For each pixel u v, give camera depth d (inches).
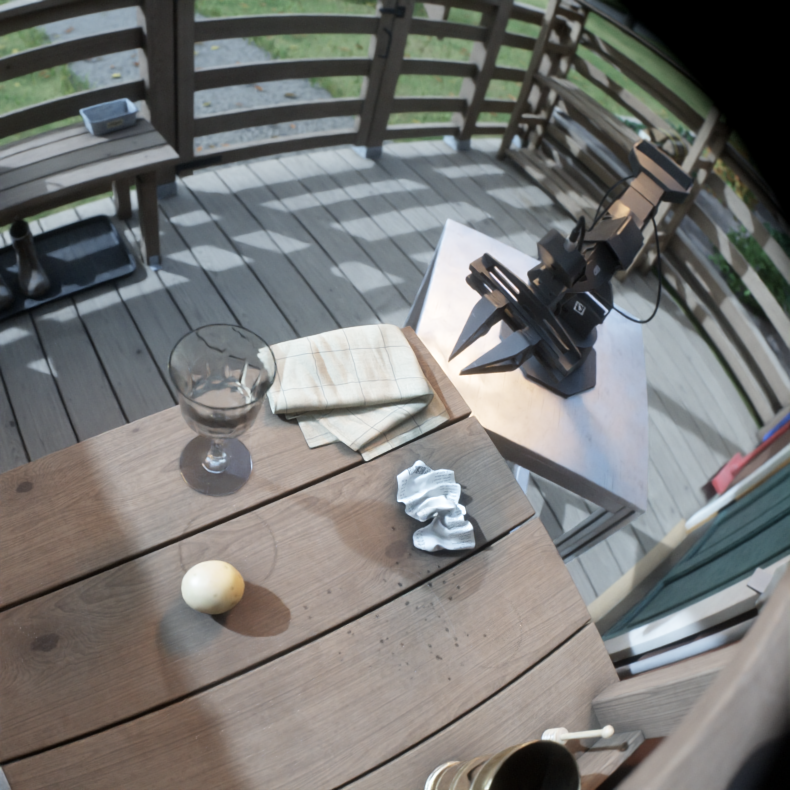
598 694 19.28
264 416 24.54
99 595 21.26
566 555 38.68
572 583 21.44
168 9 51.11
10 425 63.13
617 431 31.89
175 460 23.62
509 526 22.56
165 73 60.24
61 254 74.27
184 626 20.84
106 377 67.43
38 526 22.35
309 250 75.43
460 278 36.82
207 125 71.05
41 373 66.07
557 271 17.54
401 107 79.35
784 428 41.91
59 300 70.92
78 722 19.24
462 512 22.23
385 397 24.21
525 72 75.82
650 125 61.33
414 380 24.41
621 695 17.16
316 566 21.84
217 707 19.60
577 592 21.26
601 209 82.24
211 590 19.70
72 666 20.11
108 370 66.26
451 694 19.67
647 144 19.41
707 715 4.88
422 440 24.21
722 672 5.56
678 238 69.31
